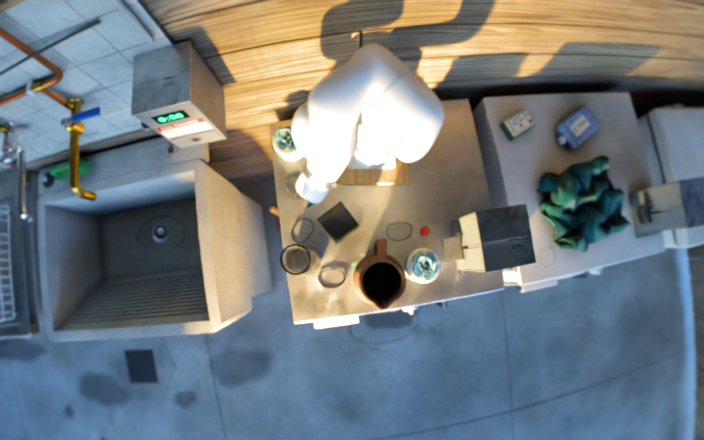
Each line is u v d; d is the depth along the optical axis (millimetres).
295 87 906
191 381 1759
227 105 935
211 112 716
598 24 693
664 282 1785
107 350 1776
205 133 752
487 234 745
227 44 667
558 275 950
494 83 1015
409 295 949
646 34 721
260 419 1737
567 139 966
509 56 851
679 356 1732
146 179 1000
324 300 950
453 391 1745
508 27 717
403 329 1783
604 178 960
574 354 1753
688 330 1748
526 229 745
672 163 1001
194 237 1302
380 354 1770
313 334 1784
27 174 1010
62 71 579
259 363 1769
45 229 992
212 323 955
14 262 963
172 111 622
